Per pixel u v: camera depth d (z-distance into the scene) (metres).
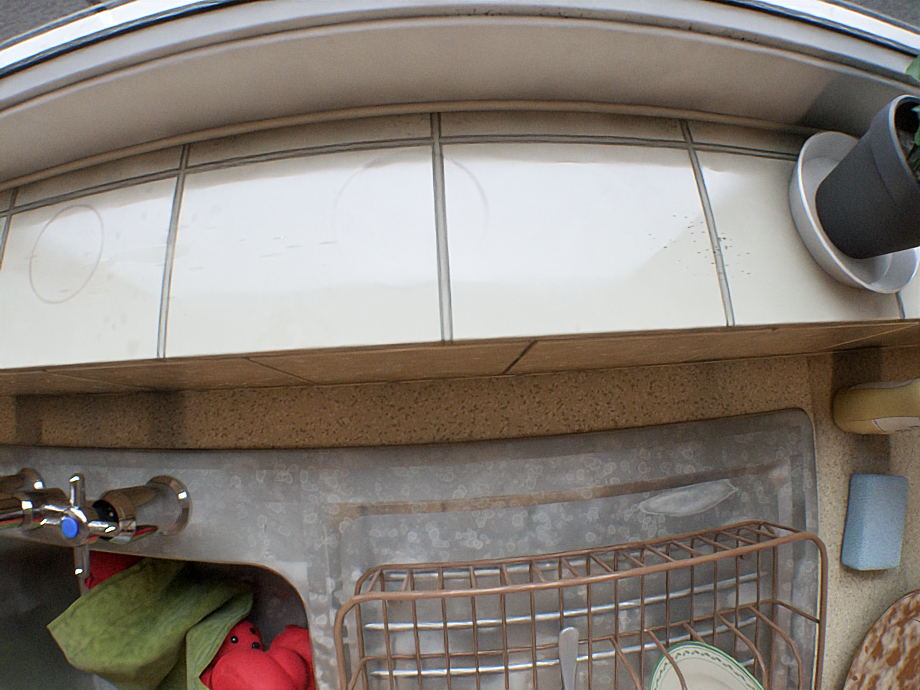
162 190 0.223
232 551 0.330
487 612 0.332
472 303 0.213
